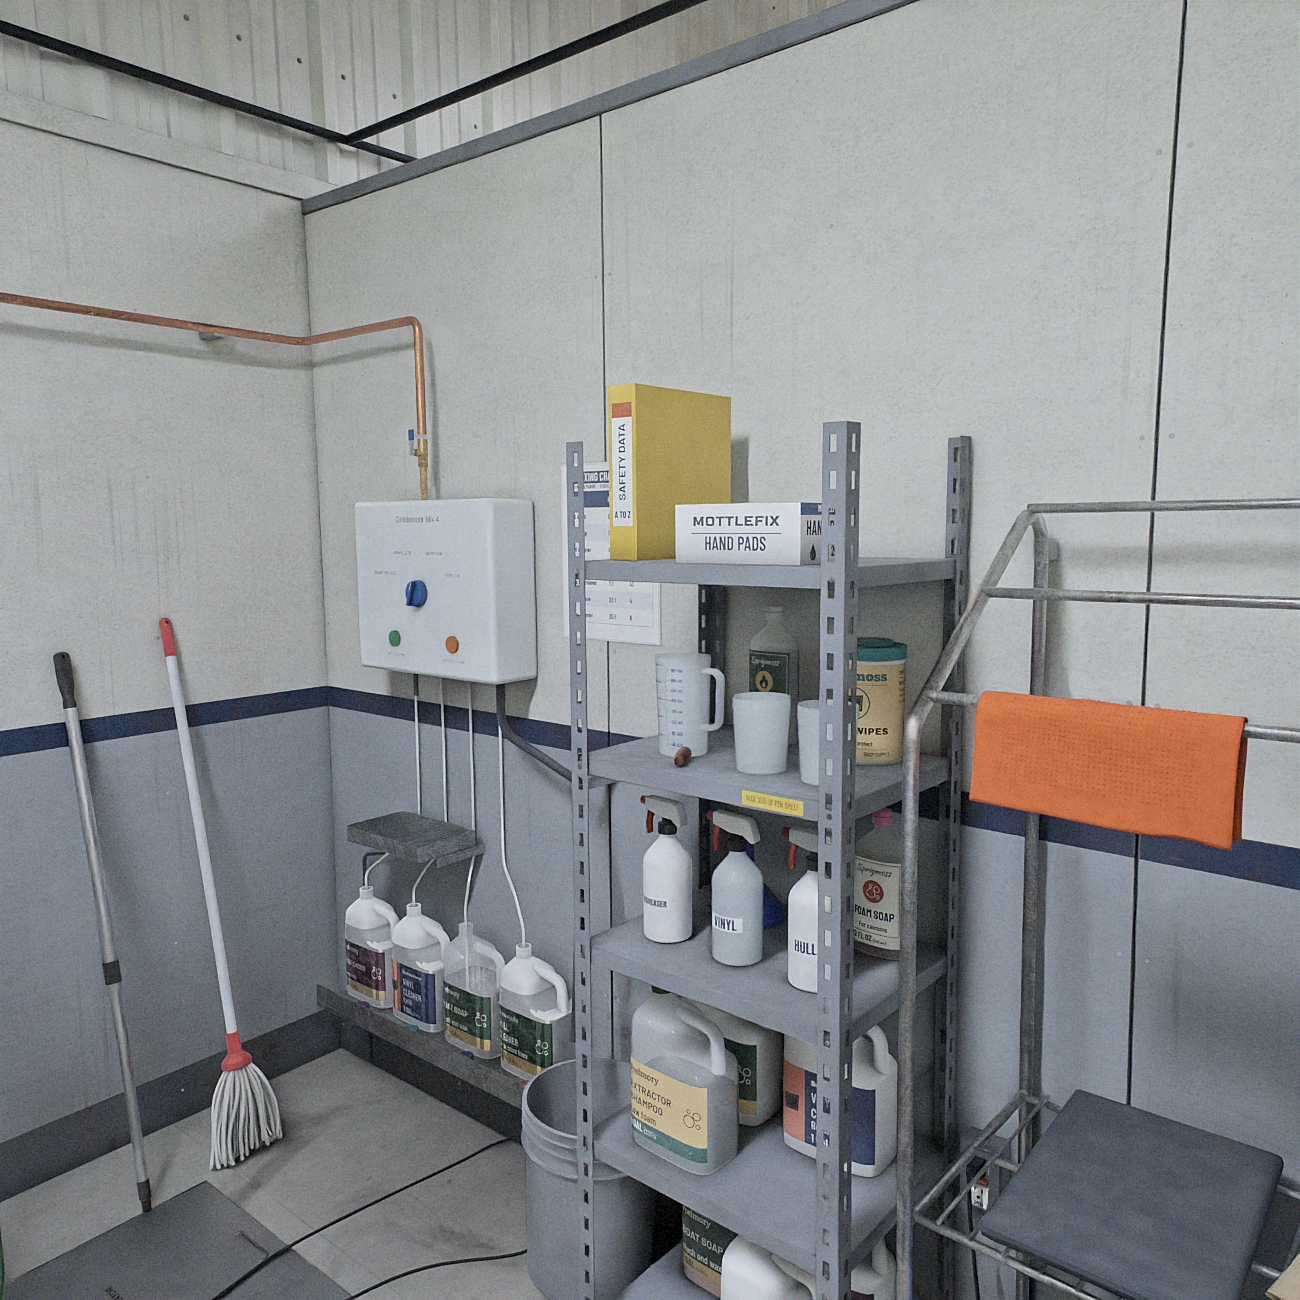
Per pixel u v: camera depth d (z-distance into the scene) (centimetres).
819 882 153.8
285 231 287.7
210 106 270.5
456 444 259.5
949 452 176.6
